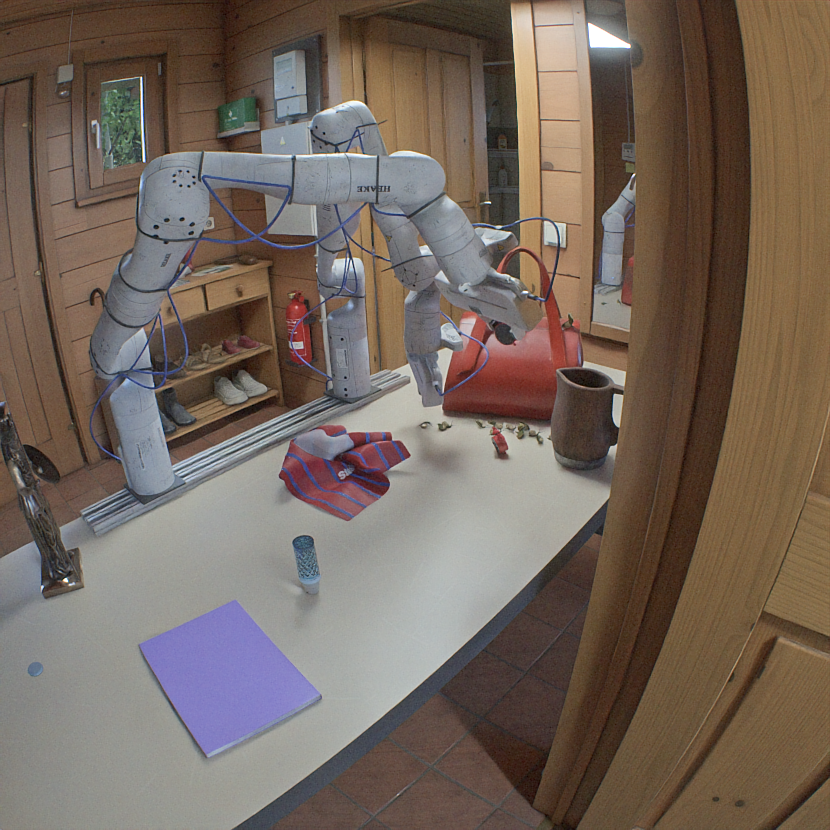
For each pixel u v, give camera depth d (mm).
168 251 660
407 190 697
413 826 1097
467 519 1001
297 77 2116
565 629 1663
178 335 2889
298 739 607
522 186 1752
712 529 569
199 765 560
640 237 553
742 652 595
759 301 451
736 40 374
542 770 1190
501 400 1305
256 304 2990
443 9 3024
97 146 2156
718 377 551
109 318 801
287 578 878
